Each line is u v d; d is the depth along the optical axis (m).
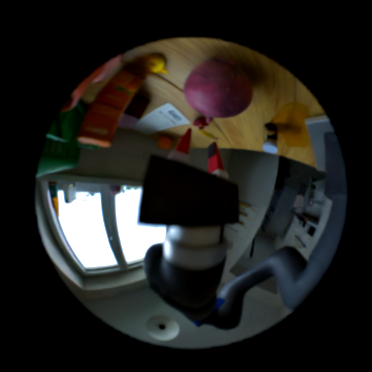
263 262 0.126
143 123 0.187
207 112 0.059
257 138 0.140
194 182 0.084
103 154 0.216
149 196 0.061
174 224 0.067
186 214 0.074
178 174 0.077
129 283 0.429
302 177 0.934
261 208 0.752
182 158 0.088
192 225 0.075
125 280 0.435
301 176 0.938
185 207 0.075
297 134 0.053
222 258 0.067
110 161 0.250
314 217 0.536
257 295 0.445
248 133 0.140
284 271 0.056
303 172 0.779
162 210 0.063
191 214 0.077
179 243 0.070
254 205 0.812
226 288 0.147
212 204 0.092
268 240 2.345
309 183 0.688
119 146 0.256
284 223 2.055
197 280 0.052
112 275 0.398
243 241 0.847
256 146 0.174
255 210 0.790
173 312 0.359
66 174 0.092
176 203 0.071
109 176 0.265
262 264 0.124
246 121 0.107
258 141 0.149
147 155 0.366
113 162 0.261
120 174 0.301
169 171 0.071
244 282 0.129
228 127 0.149
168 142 0.280
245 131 0.138
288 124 0.052
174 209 0.069
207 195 0.090
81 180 0.151
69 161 0.060
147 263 0.082
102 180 0.223
